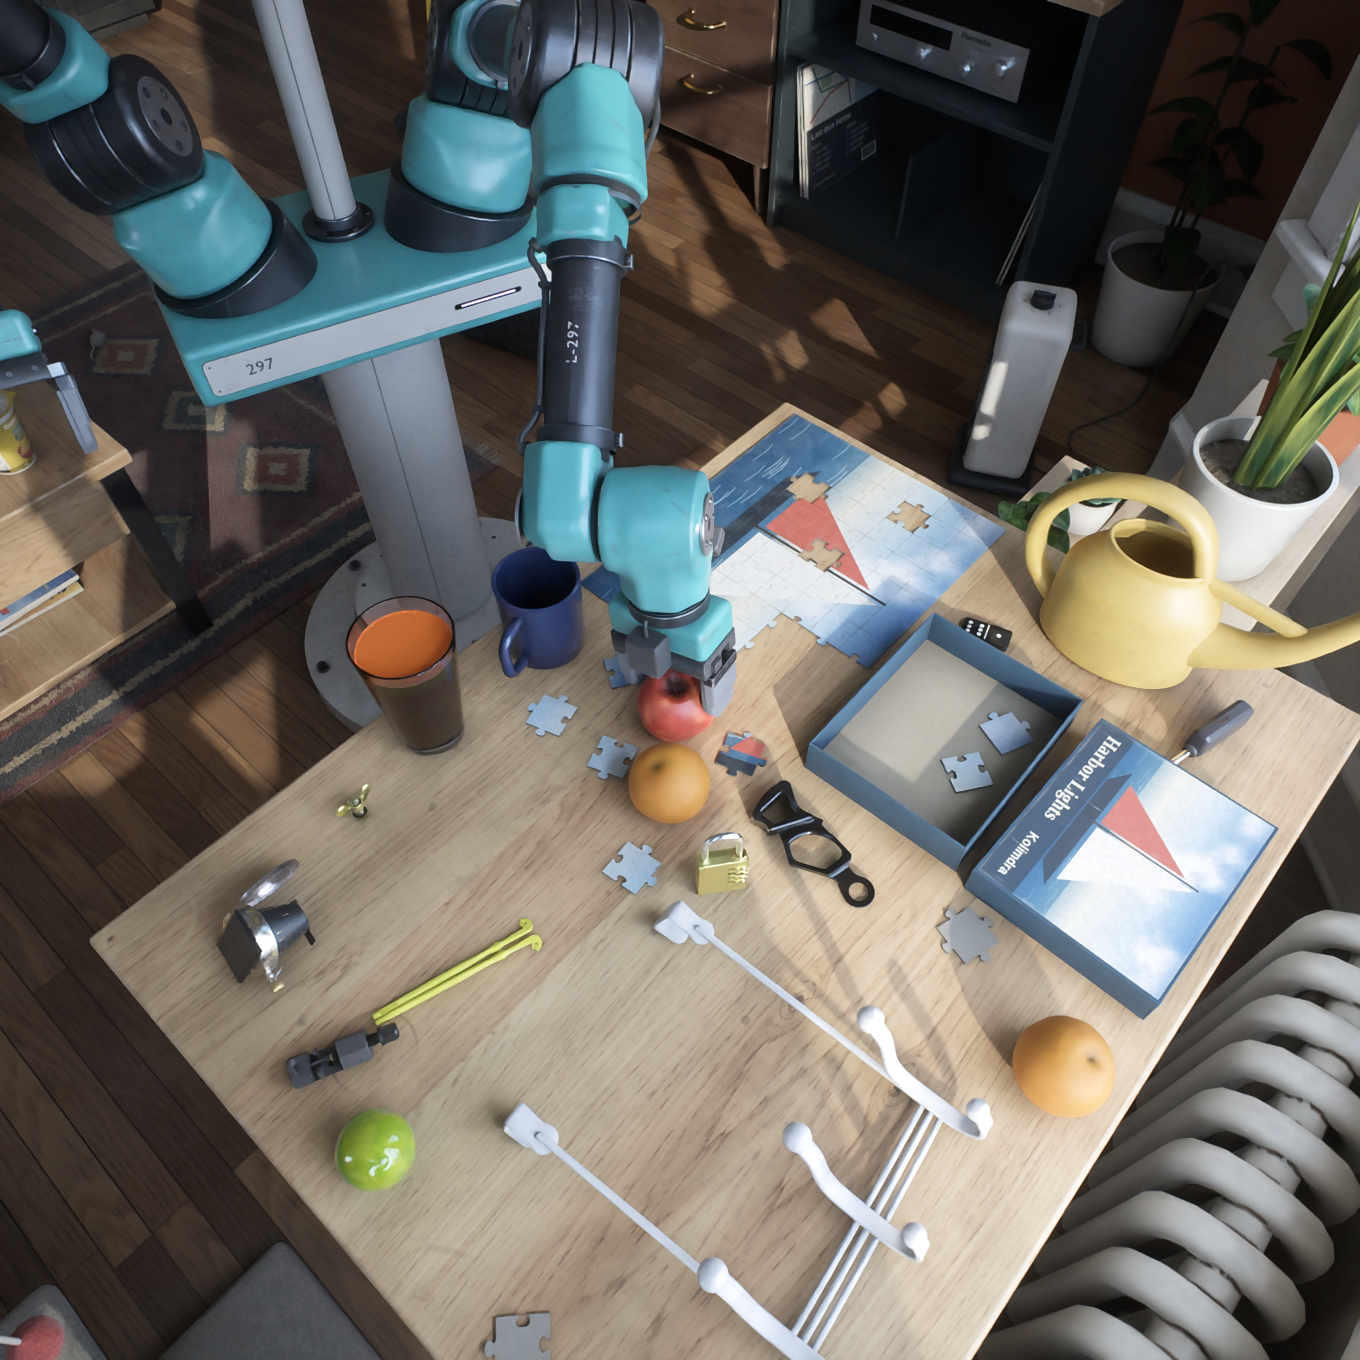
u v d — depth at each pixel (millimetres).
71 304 2621
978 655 1018
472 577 1795
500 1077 805
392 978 851
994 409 2074
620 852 915
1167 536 971
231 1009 836
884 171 2830
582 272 806
